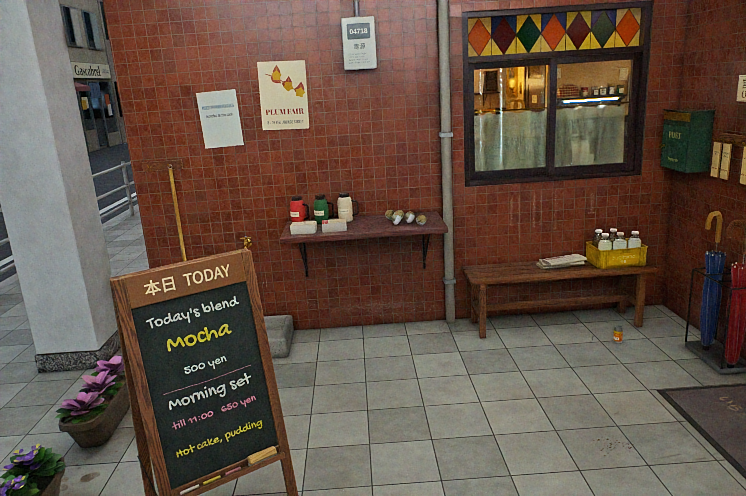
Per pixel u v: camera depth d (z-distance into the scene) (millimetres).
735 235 3300
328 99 3696
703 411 2847
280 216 3896
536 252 4023
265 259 3976
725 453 2539
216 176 3809
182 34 3562
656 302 4156
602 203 3941
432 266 4028
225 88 3658
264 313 4085
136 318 1984
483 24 3668
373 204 3894
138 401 1989
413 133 3772
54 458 2457
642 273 3706
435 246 3989
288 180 3831
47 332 3662
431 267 4030
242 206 3870
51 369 3722
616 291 4123
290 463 2290
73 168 3540
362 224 3685
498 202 3917
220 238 3925
